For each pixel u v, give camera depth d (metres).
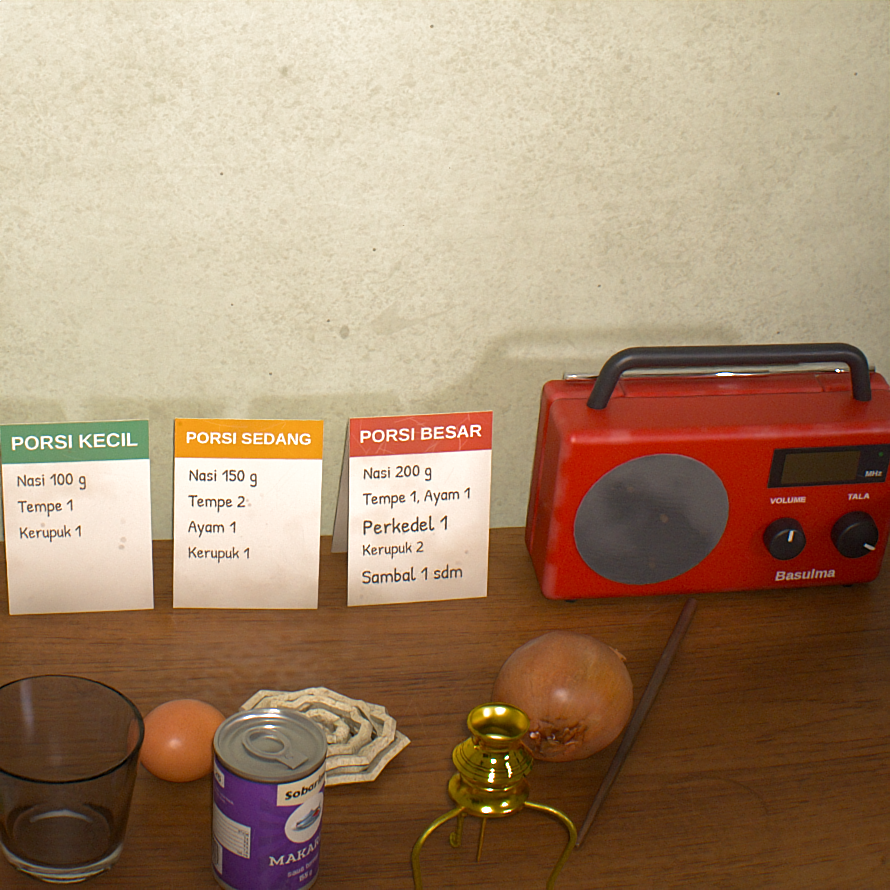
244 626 1.085
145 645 1.063
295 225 1.126
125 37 1.072
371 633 1.084
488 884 0.881
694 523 1.092
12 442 1.070
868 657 1.062
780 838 0.910
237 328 1.146
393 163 1.119
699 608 1.113
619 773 0.965
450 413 1.104
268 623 1.089
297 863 0.859
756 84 1.131
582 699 0.935
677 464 1.078
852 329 1.203
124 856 0.891
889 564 1.156
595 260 1.160
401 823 0.925
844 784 0.950
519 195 1.137
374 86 1.101
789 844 0.905
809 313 1.194
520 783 0.835
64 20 1.064
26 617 1.081
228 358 1.152
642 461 1.076
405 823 0.925
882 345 1.211
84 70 1.076
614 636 1.085
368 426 1.097
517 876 0.887
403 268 1.145
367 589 1.109
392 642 1.076
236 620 1.091
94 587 1.089
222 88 1.090
